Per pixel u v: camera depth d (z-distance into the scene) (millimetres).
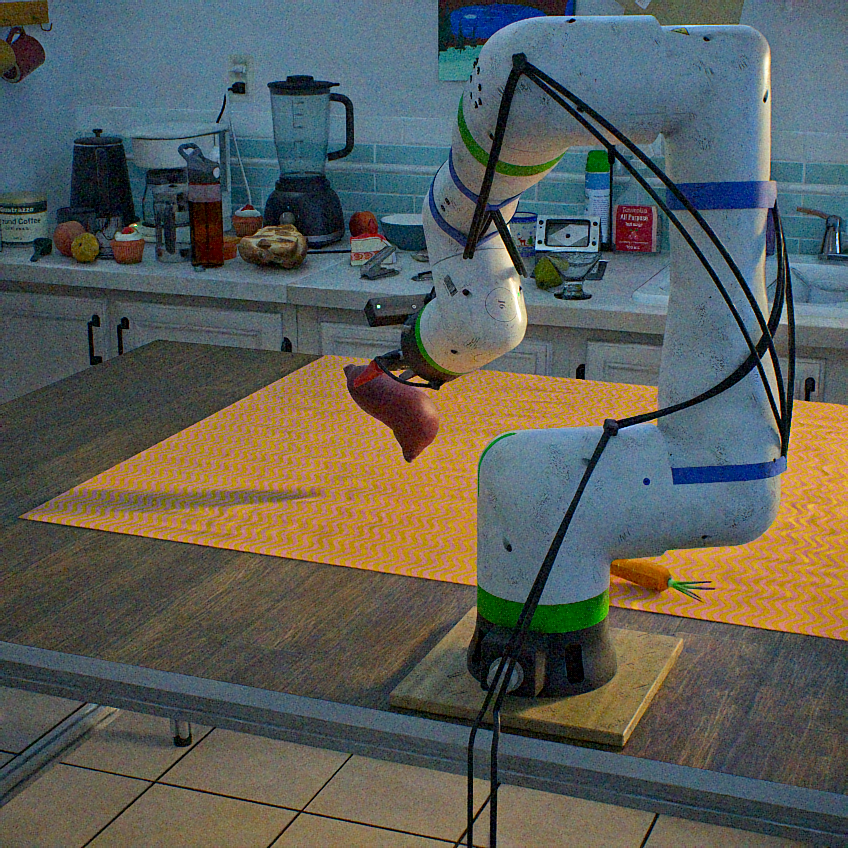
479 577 1642
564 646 1611
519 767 1597
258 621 1834
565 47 1526
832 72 3452
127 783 3192
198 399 2732
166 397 2745
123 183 3950
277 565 1999
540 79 1520
